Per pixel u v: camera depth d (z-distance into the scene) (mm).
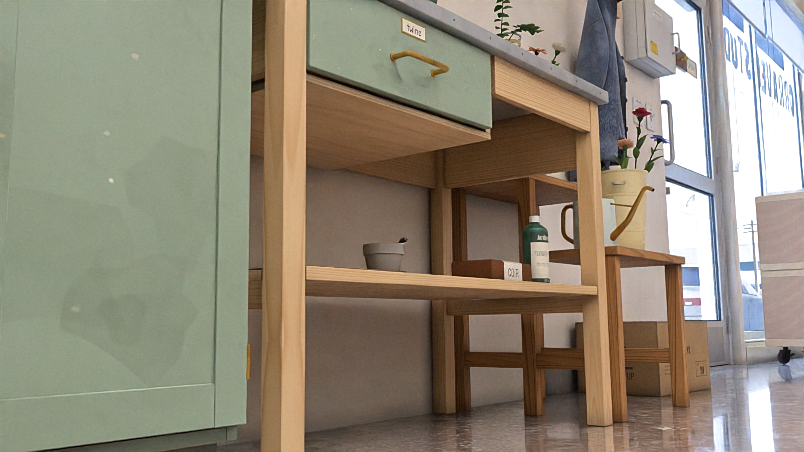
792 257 4190
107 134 878
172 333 919
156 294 907
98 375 843
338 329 1840
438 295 1730
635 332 2543
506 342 2401
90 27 874
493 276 1612
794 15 5850
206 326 957
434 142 1555
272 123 1107
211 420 943
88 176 855
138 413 870
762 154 5203
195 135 970
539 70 1651
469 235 2299
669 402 2293
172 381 913
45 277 808
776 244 4248
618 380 1853
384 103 1291
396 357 1993
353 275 1174
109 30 892
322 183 1845
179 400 912
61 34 847
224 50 1012
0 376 765
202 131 979
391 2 1295
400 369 2001
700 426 1755
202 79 987
